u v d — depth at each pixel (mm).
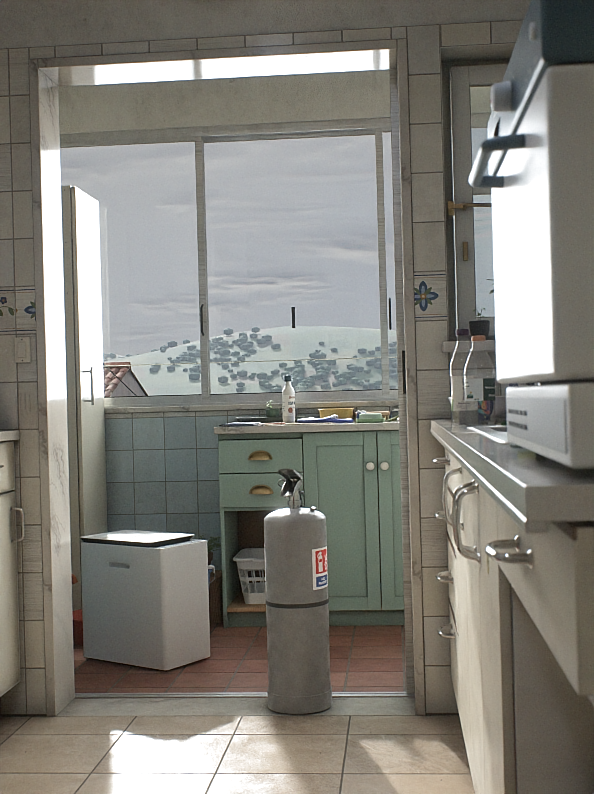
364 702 3536
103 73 3549
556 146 965
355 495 4670
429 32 3376
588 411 965
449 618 3356
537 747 1661
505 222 1337
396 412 5079
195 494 5161
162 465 5174
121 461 5191
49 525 3474
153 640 4011
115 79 3619
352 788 2768
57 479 3557
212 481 5154
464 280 3478
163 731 3286
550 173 968
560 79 965
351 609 4665
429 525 3378
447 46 3372
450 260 3520
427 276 3378
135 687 3800
